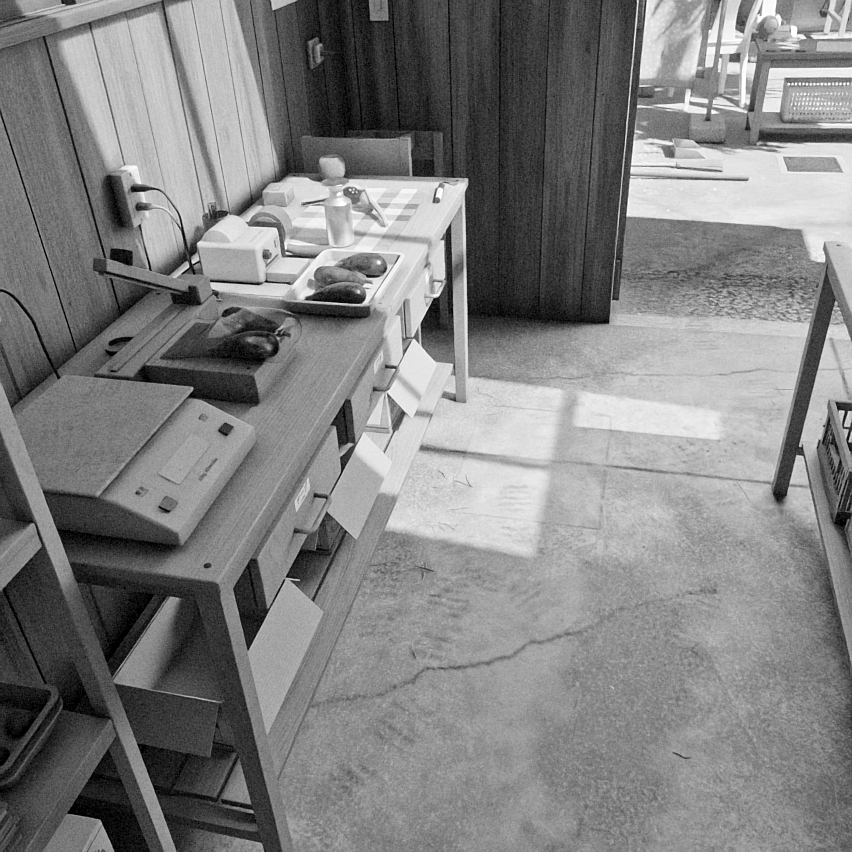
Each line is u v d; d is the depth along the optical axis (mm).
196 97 2160
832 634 2072
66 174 1703
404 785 1785
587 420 2898
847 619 1850
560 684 1982
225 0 2257
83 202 1763
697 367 3159
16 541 1041
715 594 2198
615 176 3154
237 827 1576
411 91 3158
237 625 1279
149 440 1329
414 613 2190
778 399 2952
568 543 2386
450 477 2666
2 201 1537
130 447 1283
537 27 2940
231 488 1356
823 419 2838
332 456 1628
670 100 6490
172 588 1409
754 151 5323
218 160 2304
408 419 2664
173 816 1604
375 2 3005
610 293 3408
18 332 1607
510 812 1724
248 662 1334
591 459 2710
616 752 1827
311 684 1818
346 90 3217
